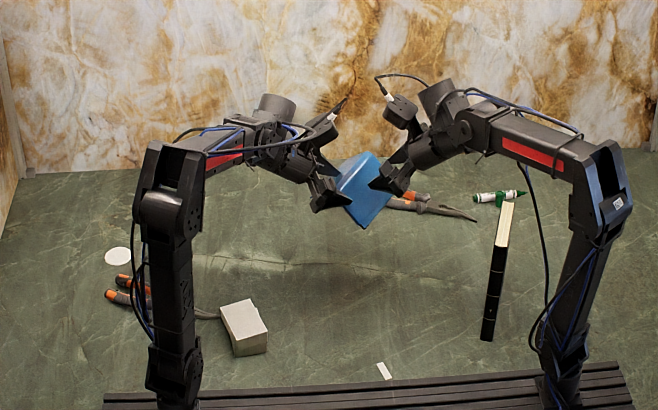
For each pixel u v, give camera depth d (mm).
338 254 1849
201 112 2022
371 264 1824
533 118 2091
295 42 1941
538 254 1843
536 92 2051
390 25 1933
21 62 1914
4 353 1622
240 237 1893
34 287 1768
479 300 1738
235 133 1340
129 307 1726
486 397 1491
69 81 1951
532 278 1786
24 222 1934
